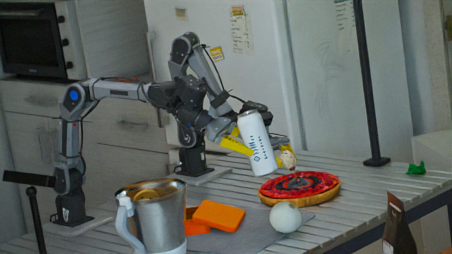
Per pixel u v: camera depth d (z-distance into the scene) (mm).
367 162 3708
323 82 4229
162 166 4927
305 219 3299
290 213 3178
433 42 4484
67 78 5501
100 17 5173
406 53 4610
